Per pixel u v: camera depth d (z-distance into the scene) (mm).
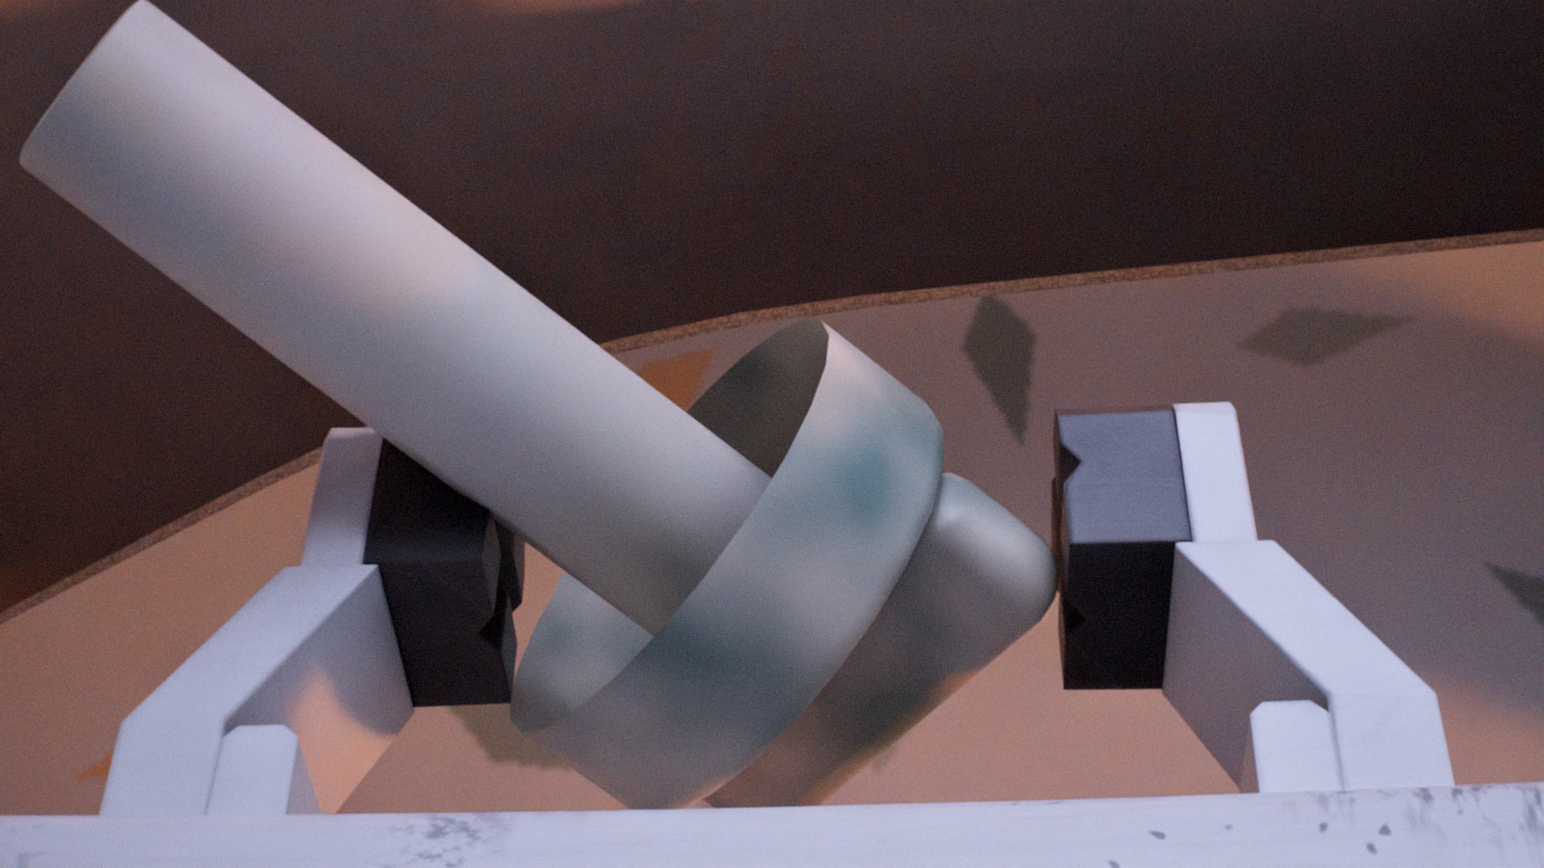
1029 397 562
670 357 570
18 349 817
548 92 688
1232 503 195
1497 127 756
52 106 183
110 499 957
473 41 658
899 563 190
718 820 166
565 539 197
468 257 196
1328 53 703
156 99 184
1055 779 532
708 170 741
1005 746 535
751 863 162
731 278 815
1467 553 543
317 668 192
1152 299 568
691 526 197
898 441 195
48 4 619
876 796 533
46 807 543
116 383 851
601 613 222
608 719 190
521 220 762
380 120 694
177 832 167
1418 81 724
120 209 187
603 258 792
